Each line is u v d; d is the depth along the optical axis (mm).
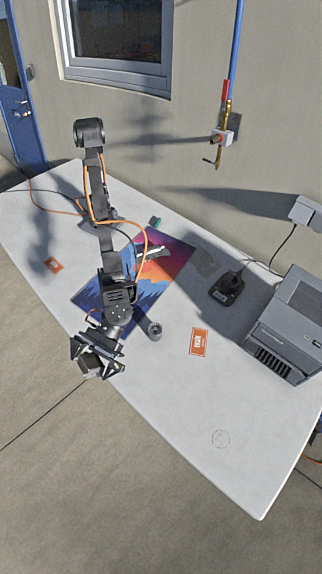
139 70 1021
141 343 769
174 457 1035
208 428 582
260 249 1006
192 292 906
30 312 1637
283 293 675
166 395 652
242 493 459
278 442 539
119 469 996
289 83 610
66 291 911
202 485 934
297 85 598
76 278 955
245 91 717
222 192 1005
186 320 825
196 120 910
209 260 1014
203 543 747
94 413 1194
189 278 952
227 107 722
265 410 604
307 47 524
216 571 657
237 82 718
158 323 769
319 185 700
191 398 643
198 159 1005
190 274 965
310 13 471
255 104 718
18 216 1233
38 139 2114
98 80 1211
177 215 1221
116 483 948
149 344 766
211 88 793
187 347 756
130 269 983
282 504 832
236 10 538
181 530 794
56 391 1270
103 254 586
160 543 756
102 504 877
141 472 987
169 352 746
